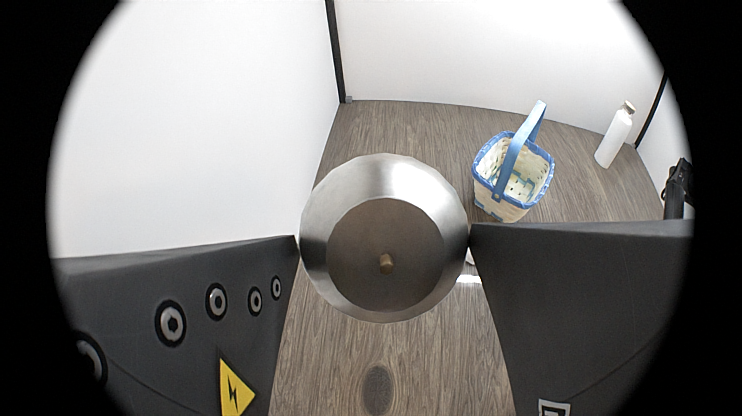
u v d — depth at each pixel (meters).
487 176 0.555
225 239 0.284
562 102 0.673
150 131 0.153
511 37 0.547
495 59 0.622
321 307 0.455
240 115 0.293
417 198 0.082
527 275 0.054
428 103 0.790
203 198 0.240
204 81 0.211
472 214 0.549
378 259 0.075
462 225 0.089
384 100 0.808
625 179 0.582
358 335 0.423
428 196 0.084
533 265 0.051
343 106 0.800
